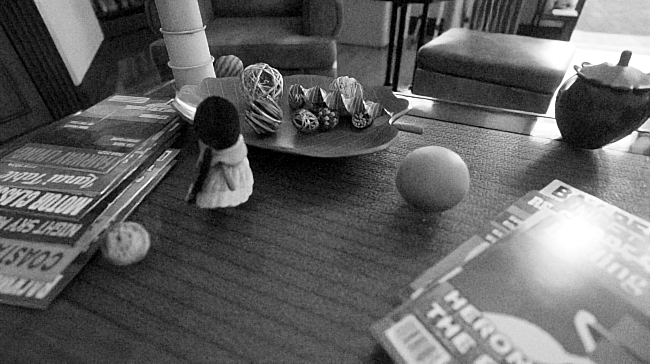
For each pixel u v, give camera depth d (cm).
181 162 57.4
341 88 60.0
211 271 39.2
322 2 144.4
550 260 35.3
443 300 31.8
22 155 54.4
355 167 55.5
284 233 43.9
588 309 30.9
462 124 66.6
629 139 60.7
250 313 34.9
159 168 53.2
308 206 48.0
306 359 31.2
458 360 27.4
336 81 61.0
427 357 27.7
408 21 293.7
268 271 39.1
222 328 33.7
